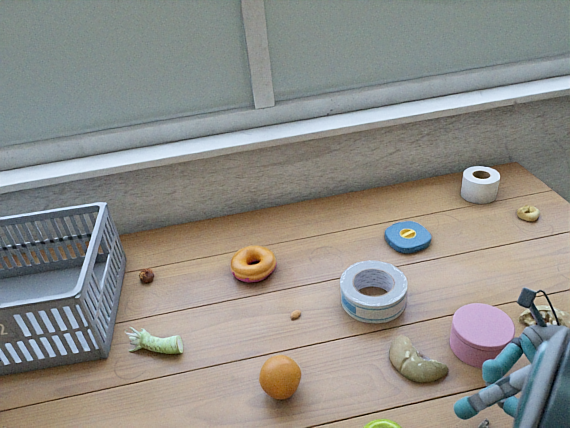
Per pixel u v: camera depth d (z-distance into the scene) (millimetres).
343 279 978
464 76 1270
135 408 838
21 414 851
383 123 1213
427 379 816
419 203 1248
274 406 814
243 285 1063
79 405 854
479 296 969
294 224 1227
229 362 899
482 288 986
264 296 1029
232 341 938
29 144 1180
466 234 1129
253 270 1043
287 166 1267
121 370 907
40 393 883
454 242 1110
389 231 1136
